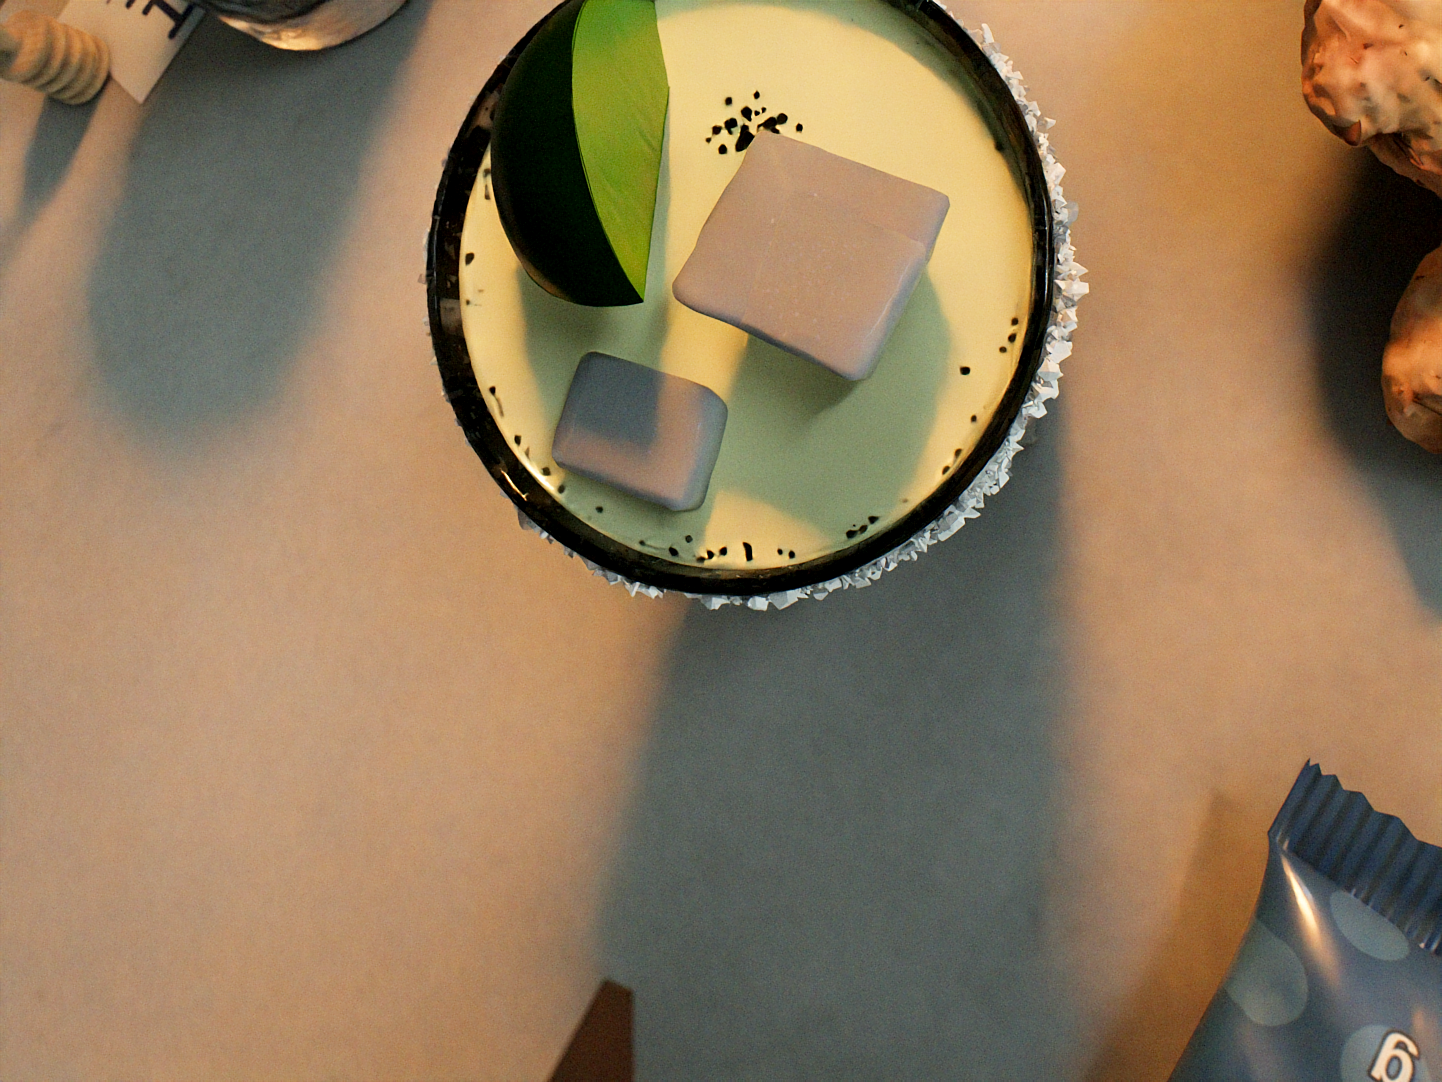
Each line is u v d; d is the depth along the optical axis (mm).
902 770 242
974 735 238
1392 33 196
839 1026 234
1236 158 248
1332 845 196
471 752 279
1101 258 253
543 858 266
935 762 240
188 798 306
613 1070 63
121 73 388
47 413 362
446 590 293
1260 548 228
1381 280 232
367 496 309
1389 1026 181
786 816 248
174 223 362
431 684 288
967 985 227
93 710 325
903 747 243
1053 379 162
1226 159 249
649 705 266
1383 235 234
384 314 322
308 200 344
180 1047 288
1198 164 251
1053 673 236
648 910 254
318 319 331
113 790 316
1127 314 248
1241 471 232
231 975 288
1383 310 230
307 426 323
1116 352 247
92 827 315
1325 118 202
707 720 260
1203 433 237
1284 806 200
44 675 335
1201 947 215
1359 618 218
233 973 288
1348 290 233
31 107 403
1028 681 237
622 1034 66
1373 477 223
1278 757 218
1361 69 197
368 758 289
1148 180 254
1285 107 247
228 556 321
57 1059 301
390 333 320
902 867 237
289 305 336
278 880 290
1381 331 229
